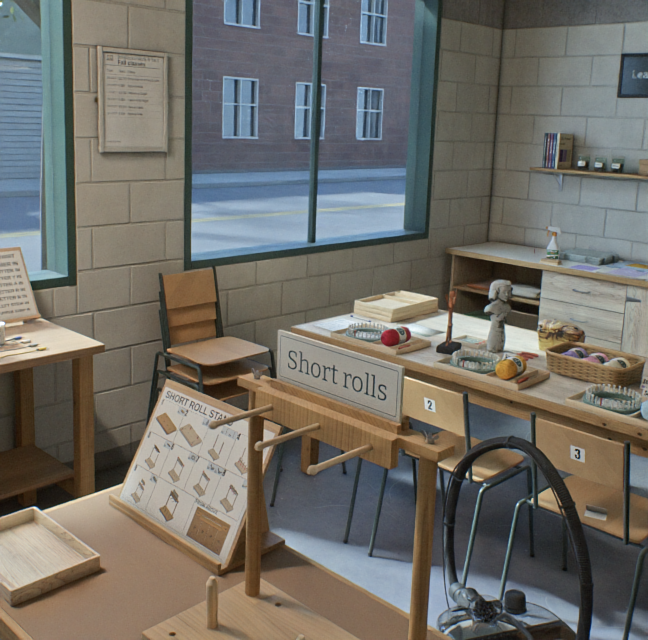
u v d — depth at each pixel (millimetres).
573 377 3307
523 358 3311
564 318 5201
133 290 3992
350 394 1276
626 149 5410
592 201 5612
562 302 5199
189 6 3978
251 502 1465
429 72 5479
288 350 1366
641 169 5157
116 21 3708
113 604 1635
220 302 4407
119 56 3732
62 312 3734
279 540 1881
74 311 3778
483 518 3681
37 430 3732
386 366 1217
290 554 1846
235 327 4511
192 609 1455
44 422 3752
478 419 4909
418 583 1205
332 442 1266
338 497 3833
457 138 5754
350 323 4064
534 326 5489
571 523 1979
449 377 3327
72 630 1549
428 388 3056
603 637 2853
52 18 3579
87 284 3805
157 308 4113
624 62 5344
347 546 3397
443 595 3071
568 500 1995
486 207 6158
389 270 5423
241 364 4045
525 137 5919
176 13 3931
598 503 2892
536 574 3238
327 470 4122
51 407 3766
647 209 5352
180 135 4055
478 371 3304
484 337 3895
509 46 5932
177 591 1687
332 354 1294
